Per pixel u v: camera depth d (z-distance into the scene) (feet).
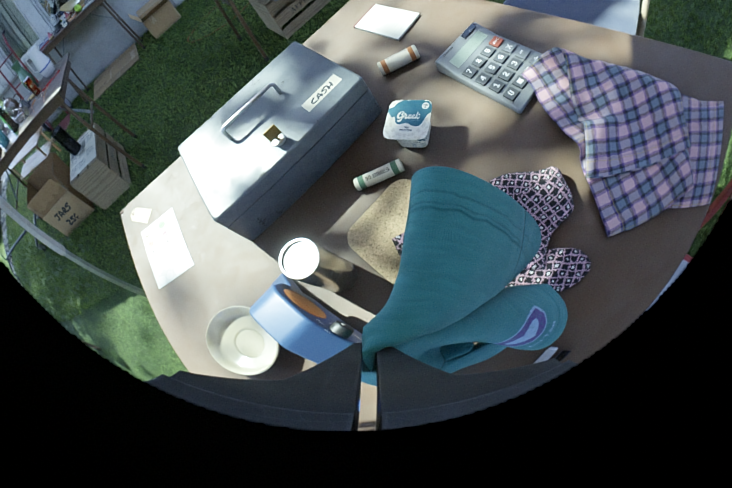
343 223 1.348
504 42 1.725
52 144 7.242
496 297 0.433
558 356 0.427
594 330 0.455
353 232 1.287
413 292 0.278
